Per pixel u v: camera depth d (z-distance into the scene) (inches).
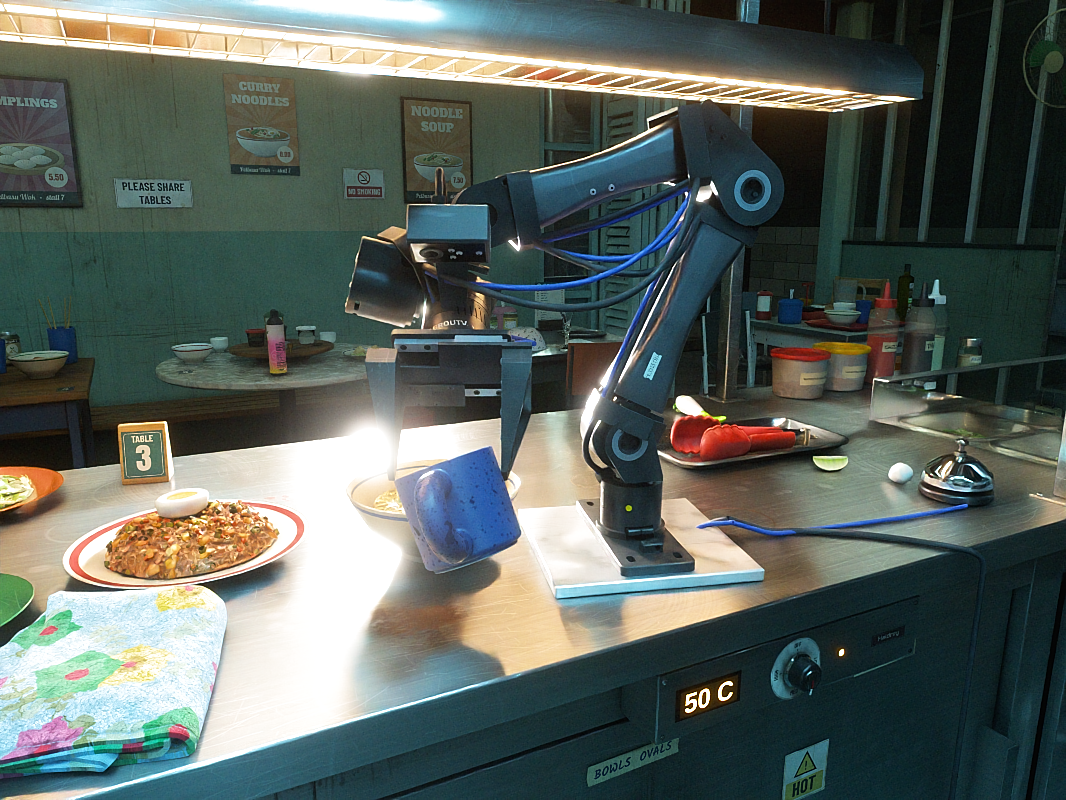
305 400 141.15
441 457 45.72
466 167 157.46
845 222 207.95
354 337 154.64
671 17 34.51
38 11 27.56
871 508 37.57
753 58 35.63
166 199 134.83
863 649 31.97
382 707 22.12
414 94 150.39
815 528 34.37
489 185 27.59
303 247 146.83
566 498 38.92
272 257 144.71
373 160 149.41
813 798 37.64
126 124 130.12
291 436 114.67
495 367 26.49
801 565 31.31
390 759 25.54
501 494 24.32
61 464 135.91
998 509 37.45
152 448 41.03
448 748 26.49
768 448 45.30
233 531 30.59
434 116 152.48
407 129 150.64
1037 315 165.80
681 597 28.63
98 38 29.02
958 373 57.57
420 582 29.82
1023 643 41.84
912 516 36.12
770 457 44.65
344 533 34.52
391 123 149.53
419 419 129.20
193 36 30.08
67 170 127.30
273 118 139.88
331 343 116.21
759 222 29.35
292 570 30.84
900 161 240.72
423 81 150.66
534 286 25.84
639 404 30.52
